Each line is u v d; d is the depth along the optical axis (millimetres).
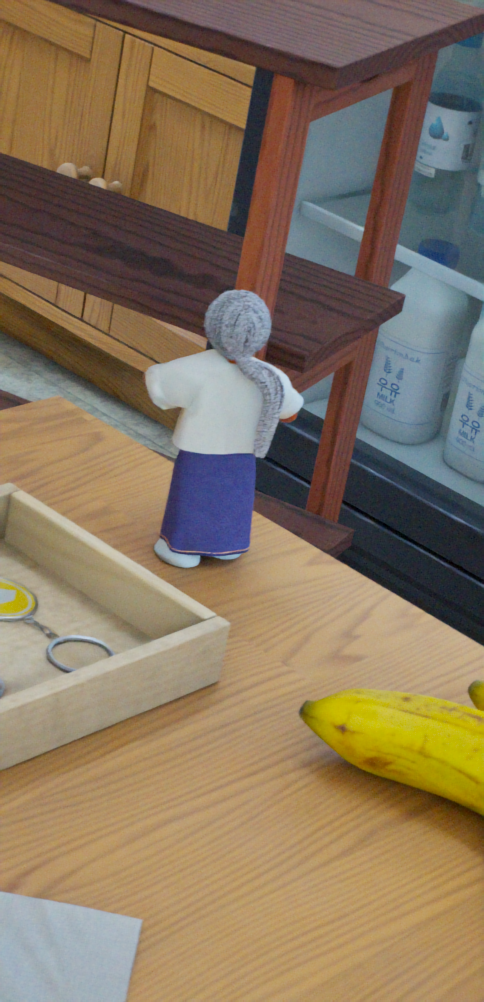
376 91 1826
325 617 979
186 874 794
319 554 1031
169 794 837
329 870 811
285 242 1769
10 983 722
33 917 755
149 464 1085
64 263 1891
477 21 1874
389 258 1998
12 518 972
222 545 996
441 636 981
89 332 2916
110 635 922
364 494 2331
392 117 1914
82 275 1881
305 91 1696
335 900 795
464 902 807
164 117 2742
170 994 733
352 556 2363
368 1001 747
